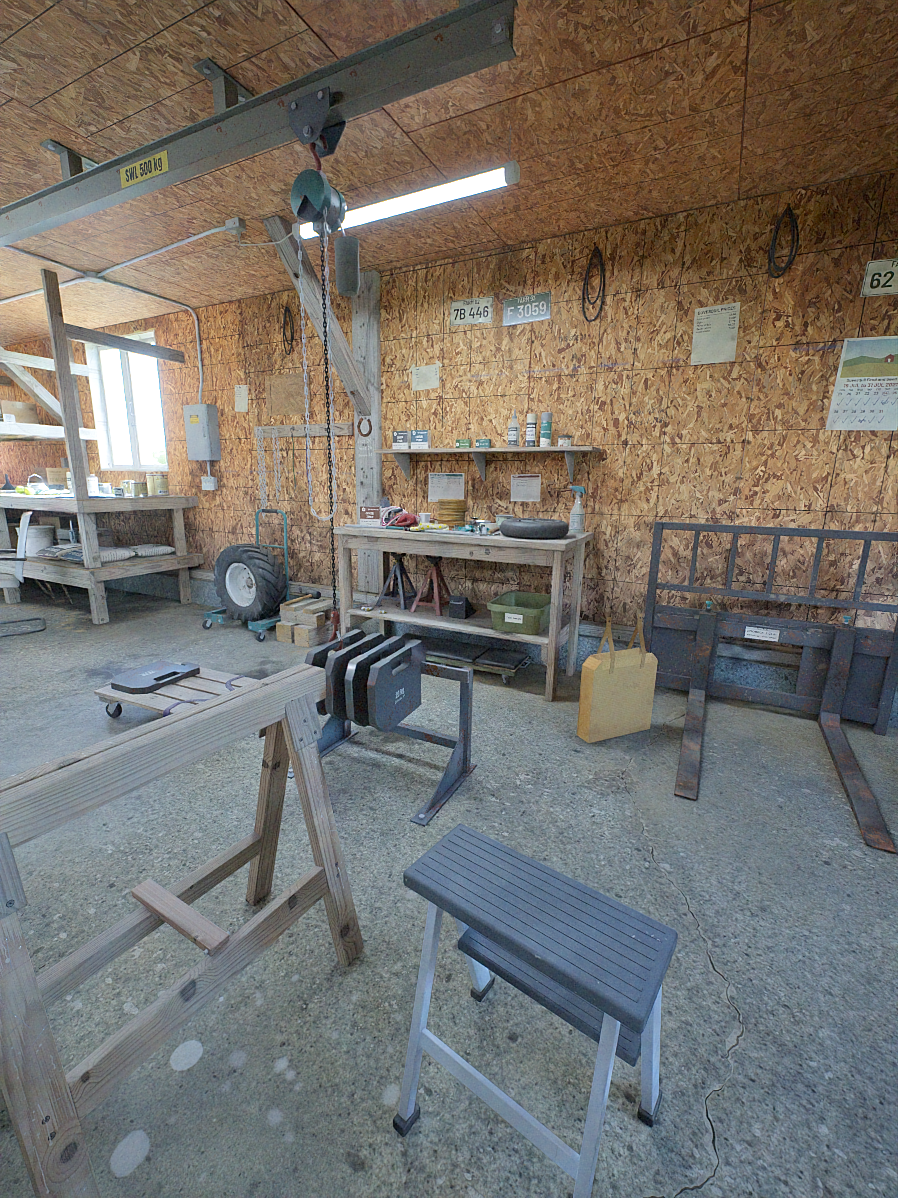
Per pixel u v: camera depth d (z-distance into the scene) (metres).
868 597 2.650
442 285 3.355
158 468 5.162
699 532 2.728
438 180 2.443
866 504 2.580
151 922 1.148
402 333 3.550
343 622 3.433
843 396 2.537
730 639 2.983
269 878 1.496
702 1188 0.900
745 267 2.617
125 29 1.637
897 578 2.581
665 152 2.212
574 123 2.040
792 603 2.808
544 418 3.063
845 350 2.501
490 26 1.417
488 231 2.940
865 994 1.245
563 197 2.575
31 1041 0.775
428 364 3.506
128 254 3.317
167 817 1.851
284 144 2.193
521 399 3.265
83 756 0.890
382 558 3.733
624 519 3.121
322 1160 0.929
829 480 2.630
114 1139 0.954
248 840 1.366
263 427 4.258
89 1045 1.110
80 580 4.120
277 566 3.939
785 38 1.636
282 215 2.792
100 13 1.581
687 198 2.569
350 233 2.987
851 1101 1.029
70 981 1.017
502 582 3.570
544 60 1.736
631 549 3.136
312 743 1.280
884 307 2.409
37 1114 0.772
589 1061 1.093
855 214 2.393
